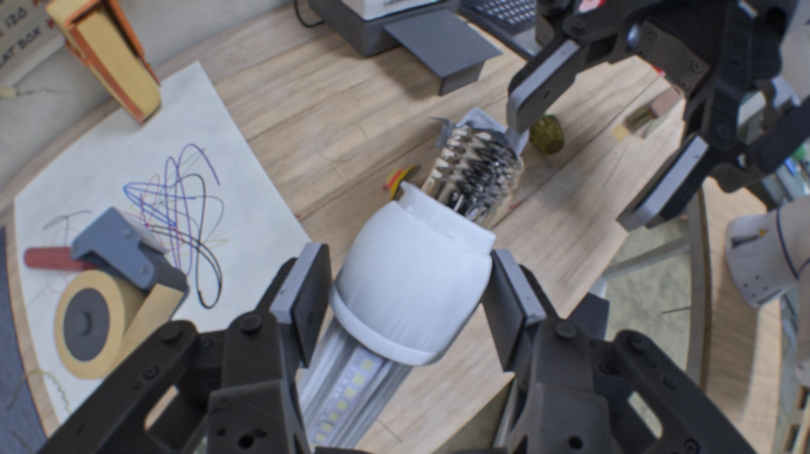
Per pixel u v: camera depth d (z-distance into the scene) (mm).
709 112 73
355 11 353
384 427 259
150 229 293
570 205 376
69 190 291
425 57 361
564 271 341
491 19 490
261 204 323
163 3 316
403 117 392
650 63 100
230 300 282
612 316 1251
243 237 307
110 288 217
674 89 441
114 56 232
